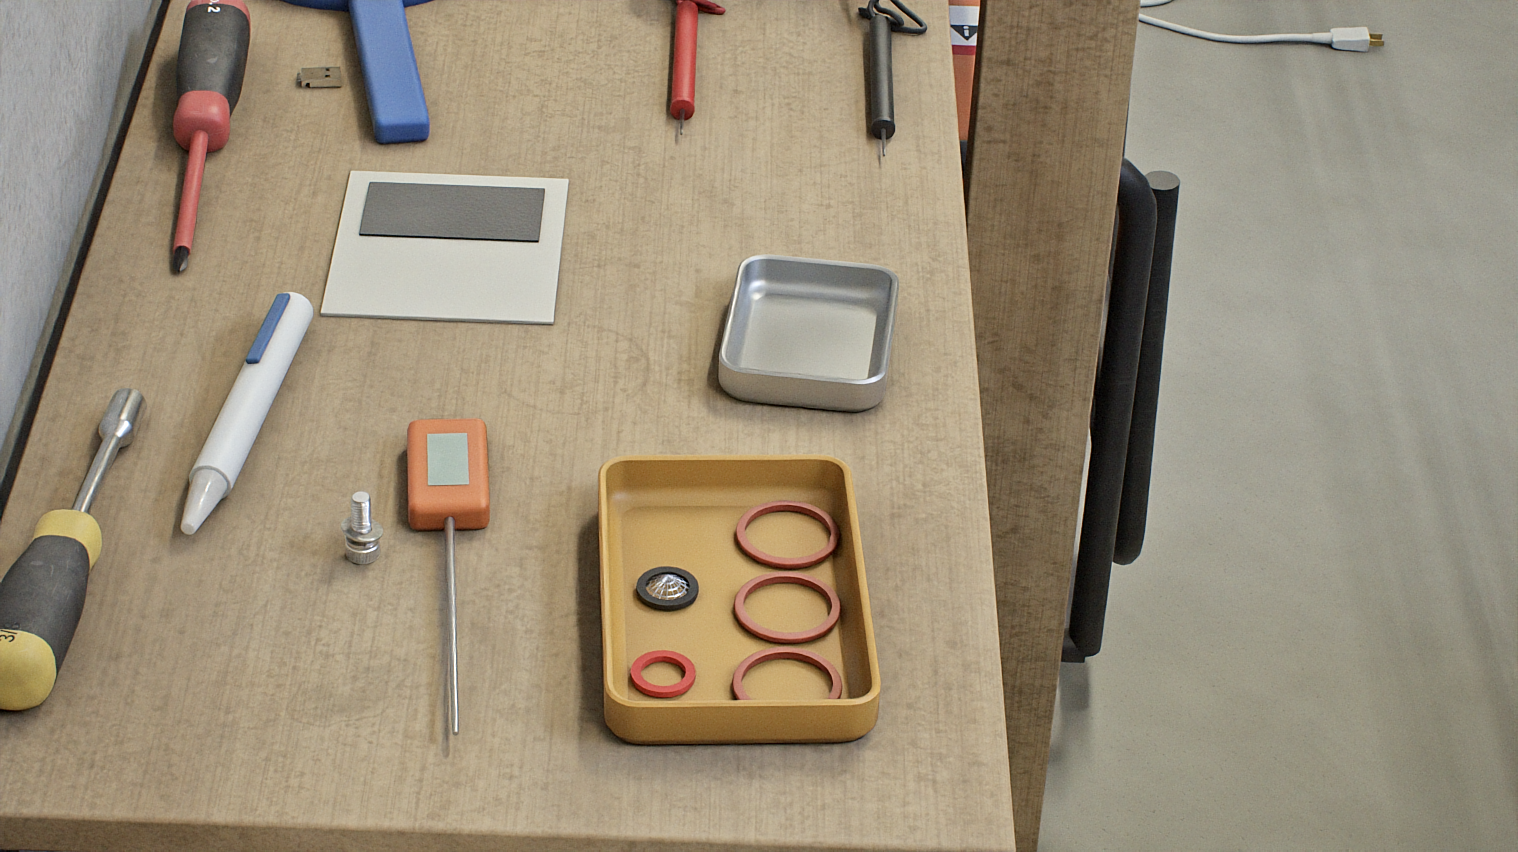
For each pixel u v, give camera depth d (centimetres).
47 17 137.2
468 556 125.2
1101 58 188.7
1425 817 233.4
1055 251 196.5
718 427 132.6
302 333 135.5
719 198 147.0
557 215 144.9
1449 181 305.2
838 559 125.2
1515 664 247.7
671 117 152.7
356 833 112.9
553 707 118.2
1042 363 201.3
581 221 145.0
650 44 158.2
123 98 155.4
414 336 137.2
